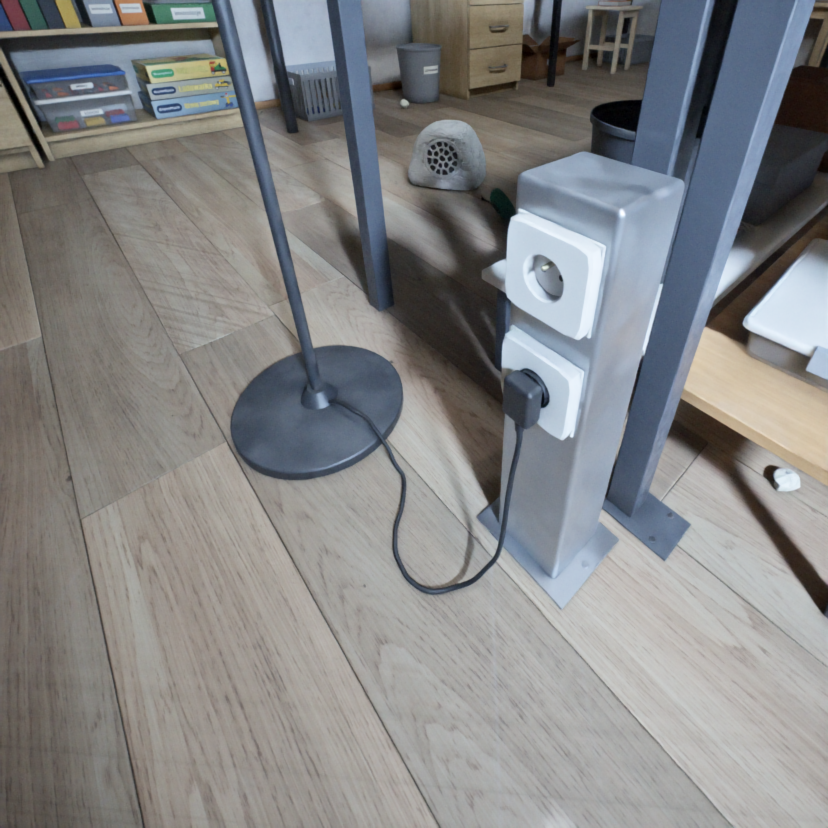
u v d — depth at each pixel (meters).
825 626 0.542
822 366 0.527
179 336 0.961
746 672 0.505
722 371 0.583
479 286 1.127
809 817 0.418
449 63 2.809
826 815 0.419
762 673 0.504
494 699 0.484
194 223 1.394
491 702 0.482
